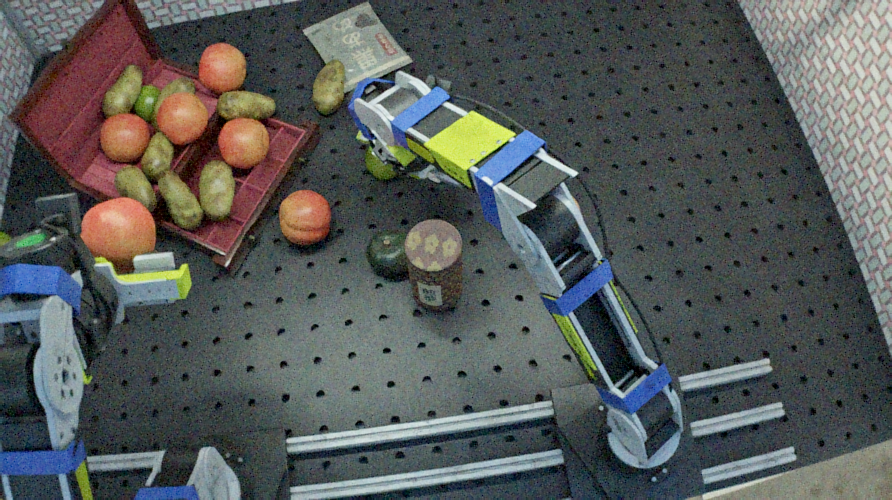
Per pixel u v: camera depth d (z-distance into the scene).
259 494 0.862
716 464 0.903
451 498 0.897
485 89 1.195
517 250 0.707
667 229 1.066
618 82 1.198
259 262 1.057
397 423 0.956
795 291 1.014
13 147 1.171
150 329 1.011
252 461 0.882
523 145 0.677
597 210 0.708
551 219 0.677
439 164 0.734
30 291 0.451
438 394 0.961
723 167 1.116
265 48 1.253
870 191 0.973
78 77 0.997
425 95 0.793
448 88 0.937
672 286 1.024
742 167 1.116
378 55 1.203
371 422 0.945
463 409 0.952
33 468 0.432
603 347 0.774
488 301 1.022
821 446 0.914
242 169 1.113
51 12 1.189
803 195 1.090
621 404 0.746
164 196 0.986
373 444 0.931
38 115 0.945
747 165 1.117
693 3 1.289
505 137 0.704
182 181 1.007
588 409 0.904
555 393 0.930
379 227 1.079
